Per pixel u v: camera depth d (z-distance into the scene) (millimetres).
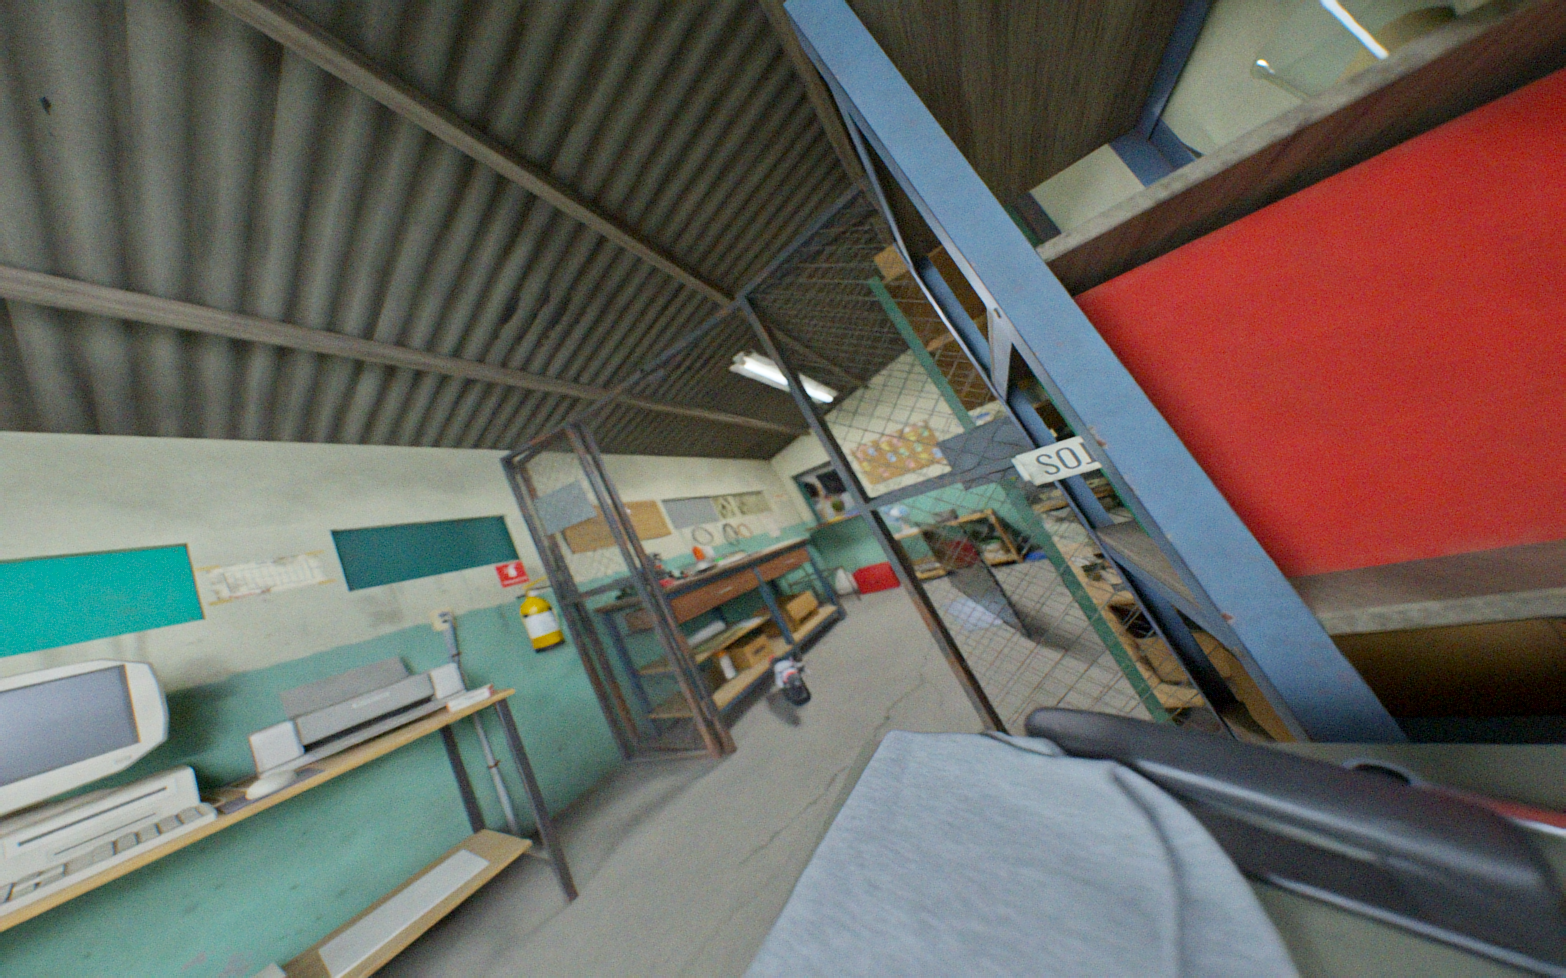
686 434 2869
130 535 1062
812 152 1433
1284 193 256
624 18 913
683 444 2987
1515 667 365
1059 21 352
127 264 862
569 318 1525
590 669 1661
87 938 793
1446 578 203
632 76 1007
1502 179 204
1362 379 232
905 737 264
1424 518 226
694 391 2418
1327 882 134
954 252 283
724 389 2576
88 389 1016
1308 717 208
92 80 664
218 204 853
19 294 782
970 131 435
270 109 780
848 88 291
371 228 1013
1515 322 206
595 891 1008
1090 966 125
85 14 615
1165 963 120
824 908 171
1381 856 124
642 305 1642
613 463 2542
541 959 860
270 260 971
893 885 172
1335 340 235
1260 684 234
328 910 1007
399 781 1203
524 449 1780
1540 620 357
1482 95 214
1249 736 453
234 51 705
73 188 750
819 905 173
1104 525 560
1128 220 229
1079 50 383
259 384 1195
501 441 1959
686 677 1499
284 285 1020
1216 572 220
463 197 1051
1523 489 209
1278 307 245
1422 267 218
